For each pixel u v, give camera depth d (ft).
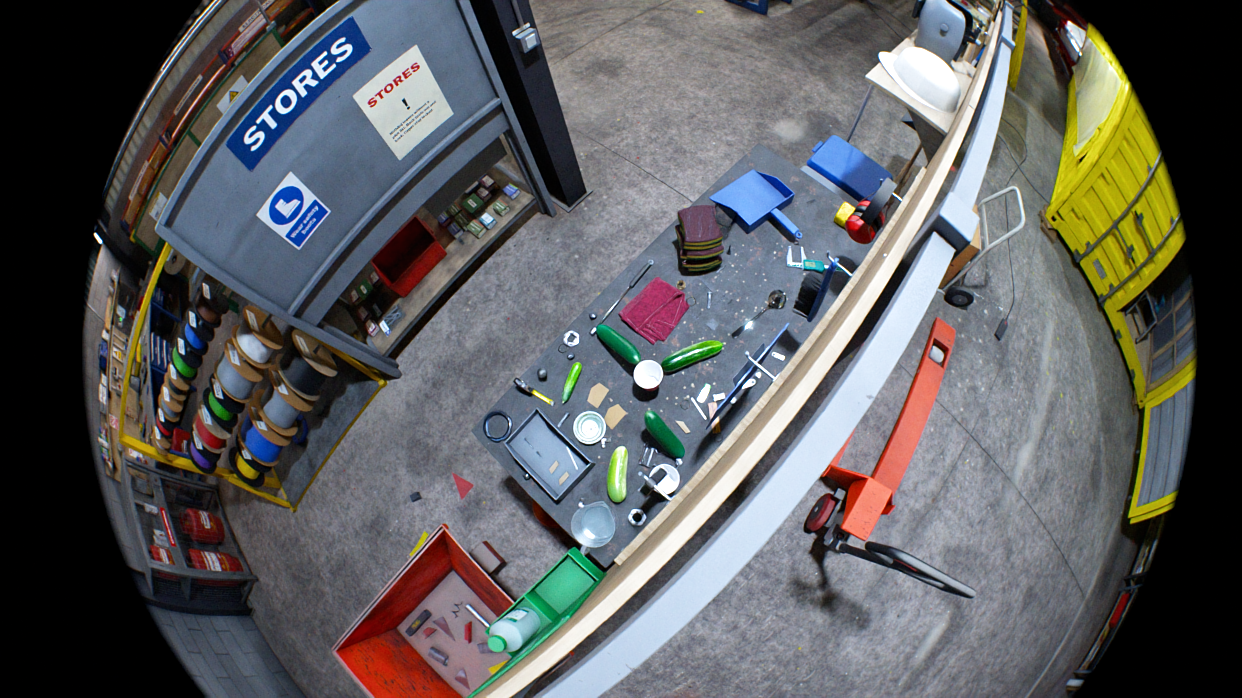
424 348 7.947
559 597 2.838
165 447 3.304
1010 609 5.094
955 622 5.363
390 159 4.752
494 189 8.096
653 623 1.025
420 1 3.270
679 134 8.990
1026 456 6.156
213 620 4.130
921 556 5.977
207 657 2.449
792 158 8.591
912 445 6.369
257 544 6.838
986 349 6.958
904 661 5.304
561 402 4.382
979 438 6.464
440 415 7.515
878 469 6.332
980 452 6.380
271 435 5.967
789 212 4.831
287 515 7.067
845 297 2.731
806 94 9.235
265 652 5.404
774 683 5.578
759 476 6.774
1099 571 4.289
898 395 6.921
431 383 7.717
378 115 4.105
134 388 5.088
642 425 4.250
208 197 2.556
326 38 2.671
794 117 8.983
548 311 7.937
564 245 8.329
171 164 3.924
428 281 7.634
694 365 4.385
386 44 3.418
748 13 10.638
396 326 7.418
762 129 8.900
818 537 6.360
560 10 11.399
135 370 5.458
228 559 5.841
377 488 7.170
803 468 1.120
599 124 9.280
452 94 4.794
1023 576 5.293
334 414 7.544
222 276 3.279
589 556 6.600
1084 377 6.343
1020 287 7.256
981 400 6.676
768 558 6.346
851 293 2.513
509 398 4.438
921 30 3.073
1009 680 4.195
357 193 4.658
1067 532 5.281
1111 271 5.616
